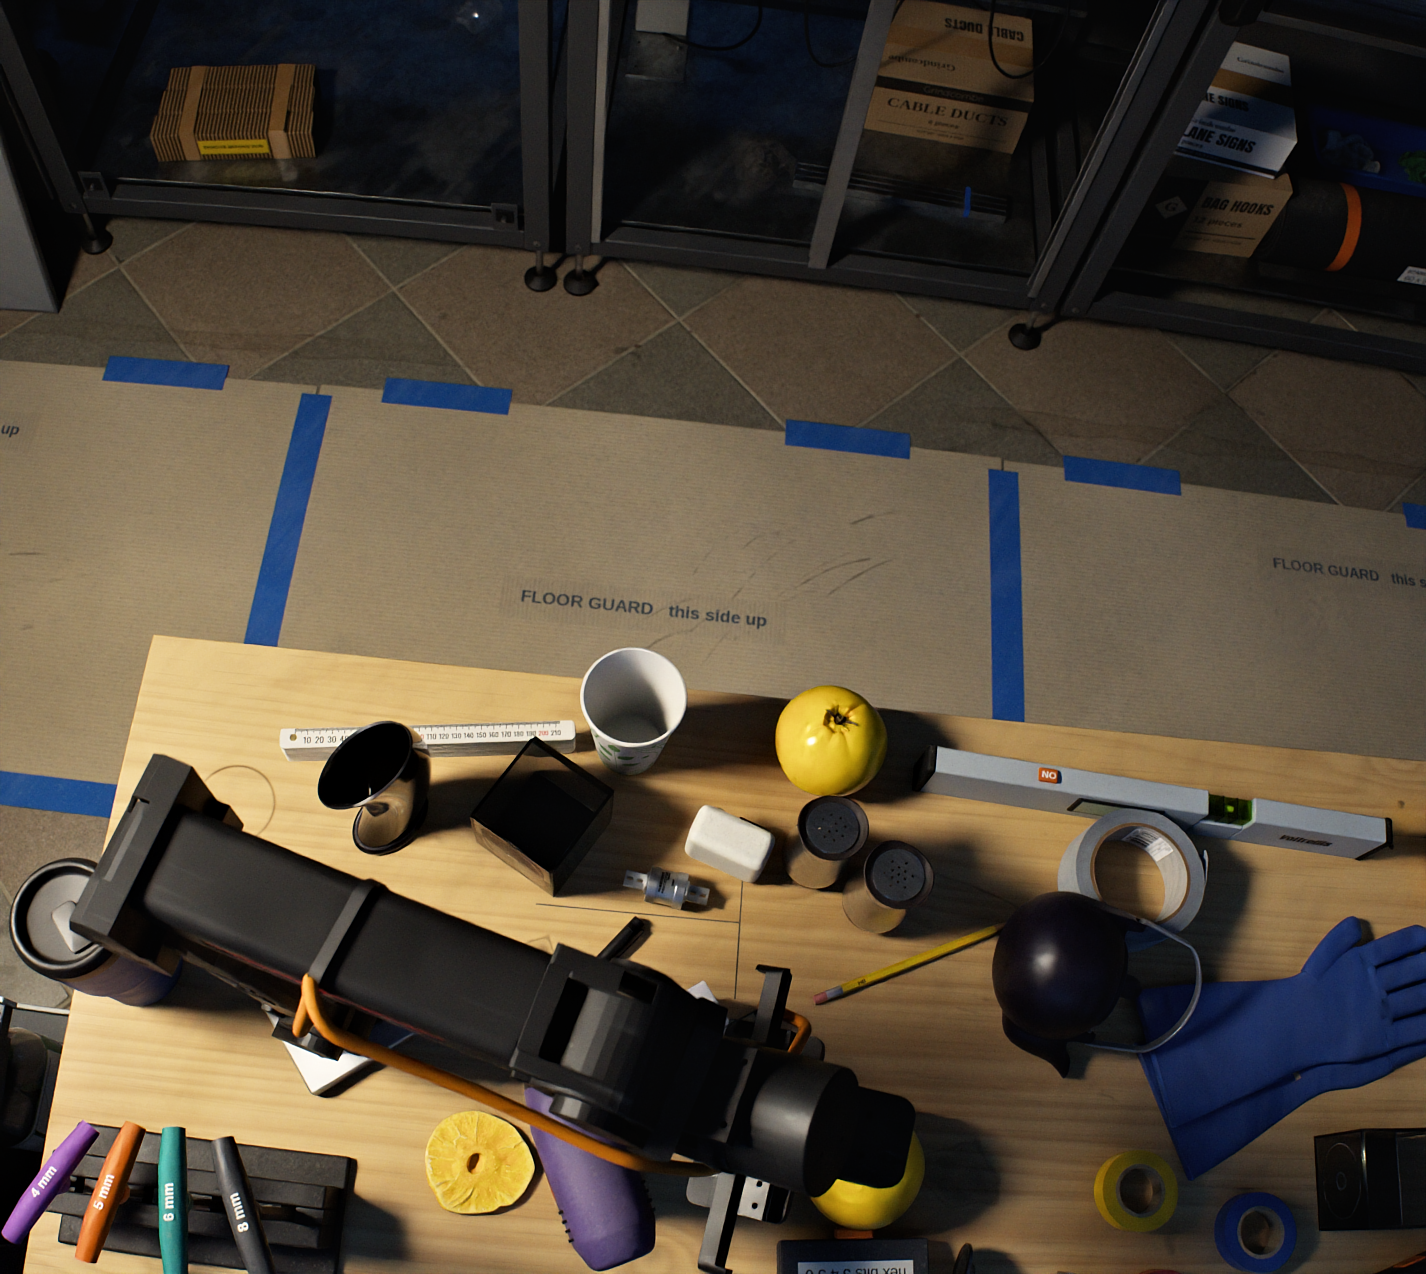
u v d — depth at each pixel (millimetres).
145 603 1926
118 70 2147
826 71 2277
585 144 1895
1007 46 2170
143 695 1093
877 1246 962
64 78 2121
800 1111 603
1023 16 2602
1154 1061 1046
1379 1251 1014
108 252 2167
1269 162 2035
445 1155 973
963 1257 967
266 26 2203
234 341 2118
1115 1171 1004
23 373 2055
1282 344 2194
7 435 2009
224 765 1077
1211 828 1117
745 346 2208
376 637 1942
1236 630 2092
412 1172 972
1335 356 2208
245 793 1070
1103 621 2073
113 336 2101
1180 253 2199
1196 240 2179
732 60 2265
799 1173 599
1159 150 1818
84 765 1823
